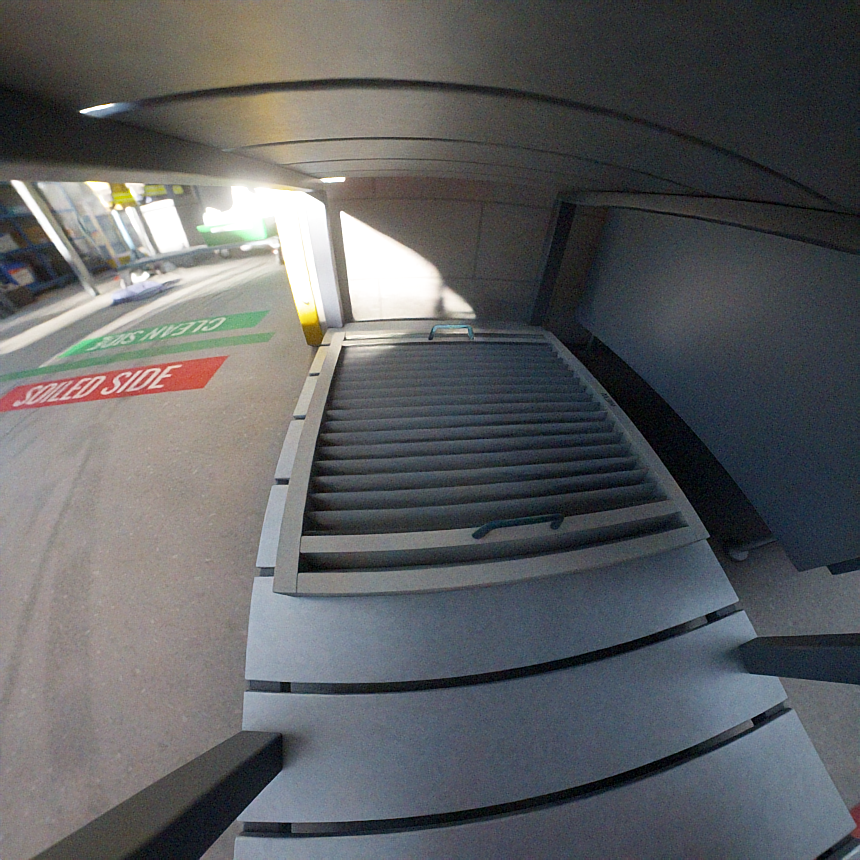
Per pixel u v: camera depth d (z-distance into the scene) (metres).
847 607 0.252
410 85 0.069
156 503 0.370
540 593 0.244
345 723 0.151
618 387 0.650
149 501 0.371
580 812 0.101
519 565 0.227
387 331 0.523
